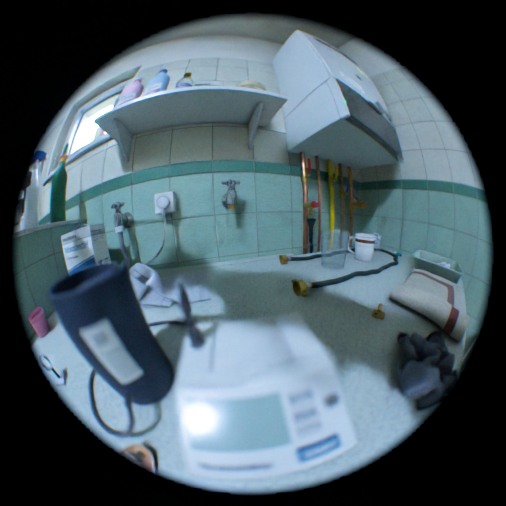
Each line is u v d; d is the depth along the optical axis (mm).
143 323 96
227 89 222
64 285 51
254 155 468
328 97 212
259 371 80
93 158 257
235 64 289
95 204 322
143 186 383
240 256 548
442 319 70
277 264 473
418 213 353
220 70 292
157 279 258
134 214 396
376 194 571
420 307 122
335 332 171
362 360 112
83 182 268
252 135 398
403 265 351
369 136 260
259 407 58
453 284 113
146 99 164
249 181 489
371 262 420
